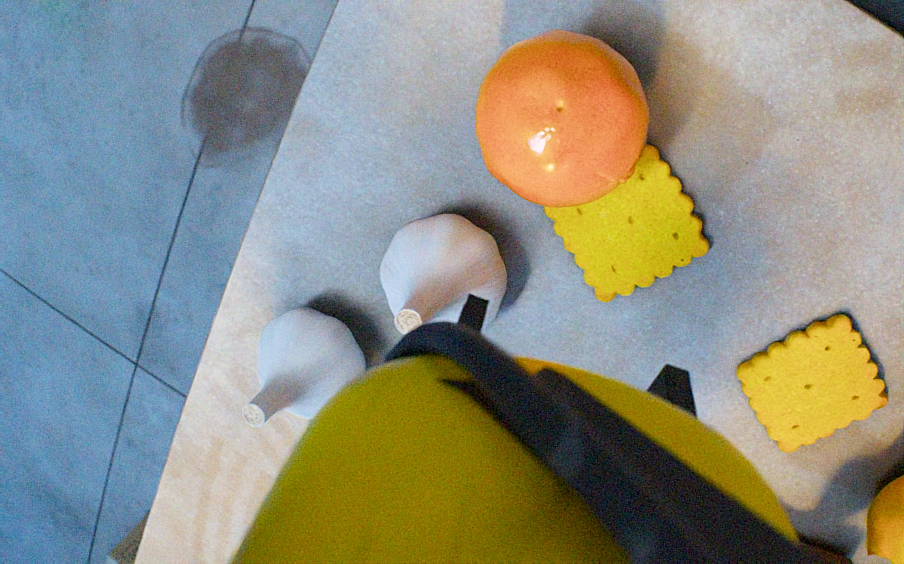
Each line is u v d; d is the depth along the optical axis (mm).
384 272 248
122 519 1702
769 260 243
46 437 1670
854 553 275
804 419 254
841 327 238
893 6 231
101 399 1553
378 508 51
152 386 1489
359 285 290
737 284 249
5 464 1775
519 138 185
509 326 279
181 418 346
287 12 1109
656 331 263
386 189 271
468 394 61
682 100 231
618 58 188
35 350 1561
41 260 1450
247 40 1143
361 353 281
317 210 282
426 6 242
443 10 241
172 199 1297
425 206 269
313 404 266
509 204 260
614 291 256
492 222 265
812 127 223
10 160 1376
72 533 1798
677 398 93
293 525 53
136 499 1653
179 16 1159
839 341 240
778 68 219
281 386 250
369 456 57
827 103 219
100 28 1207
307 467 60
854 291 238
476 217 266
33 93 1299
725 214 241
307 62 1131
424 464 55
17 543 1916
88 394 1560
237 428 337
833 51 213
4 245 1468
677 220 241
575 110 178
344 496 54
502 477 53
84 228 1383
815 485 269
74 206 1370
